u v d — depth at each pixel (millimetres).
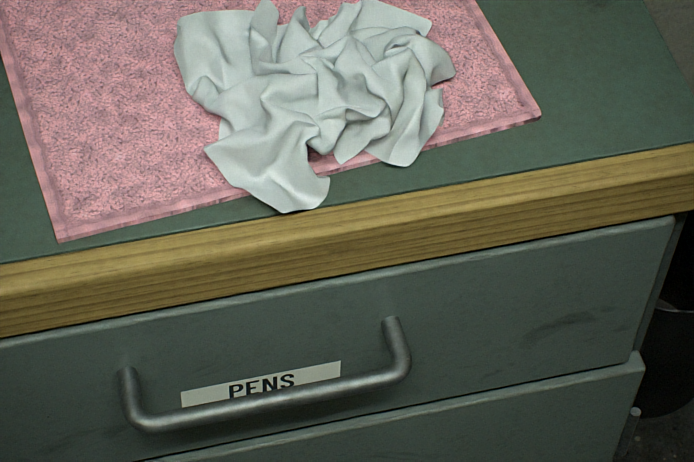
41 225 800
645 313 996
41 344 818
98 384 864
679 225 919
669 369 1720
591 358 985
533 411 1025
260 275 817
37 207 807
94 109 846
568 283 903
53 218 797
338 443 993
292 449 984
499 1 917
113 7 897
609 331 962
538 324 933
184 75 848
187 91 850
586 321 945
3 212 804
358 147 819
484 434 1035
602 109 863
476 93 863
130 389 847
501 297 897
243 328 854
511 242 852
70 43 878
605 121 858
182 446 945
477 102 858
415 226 816
